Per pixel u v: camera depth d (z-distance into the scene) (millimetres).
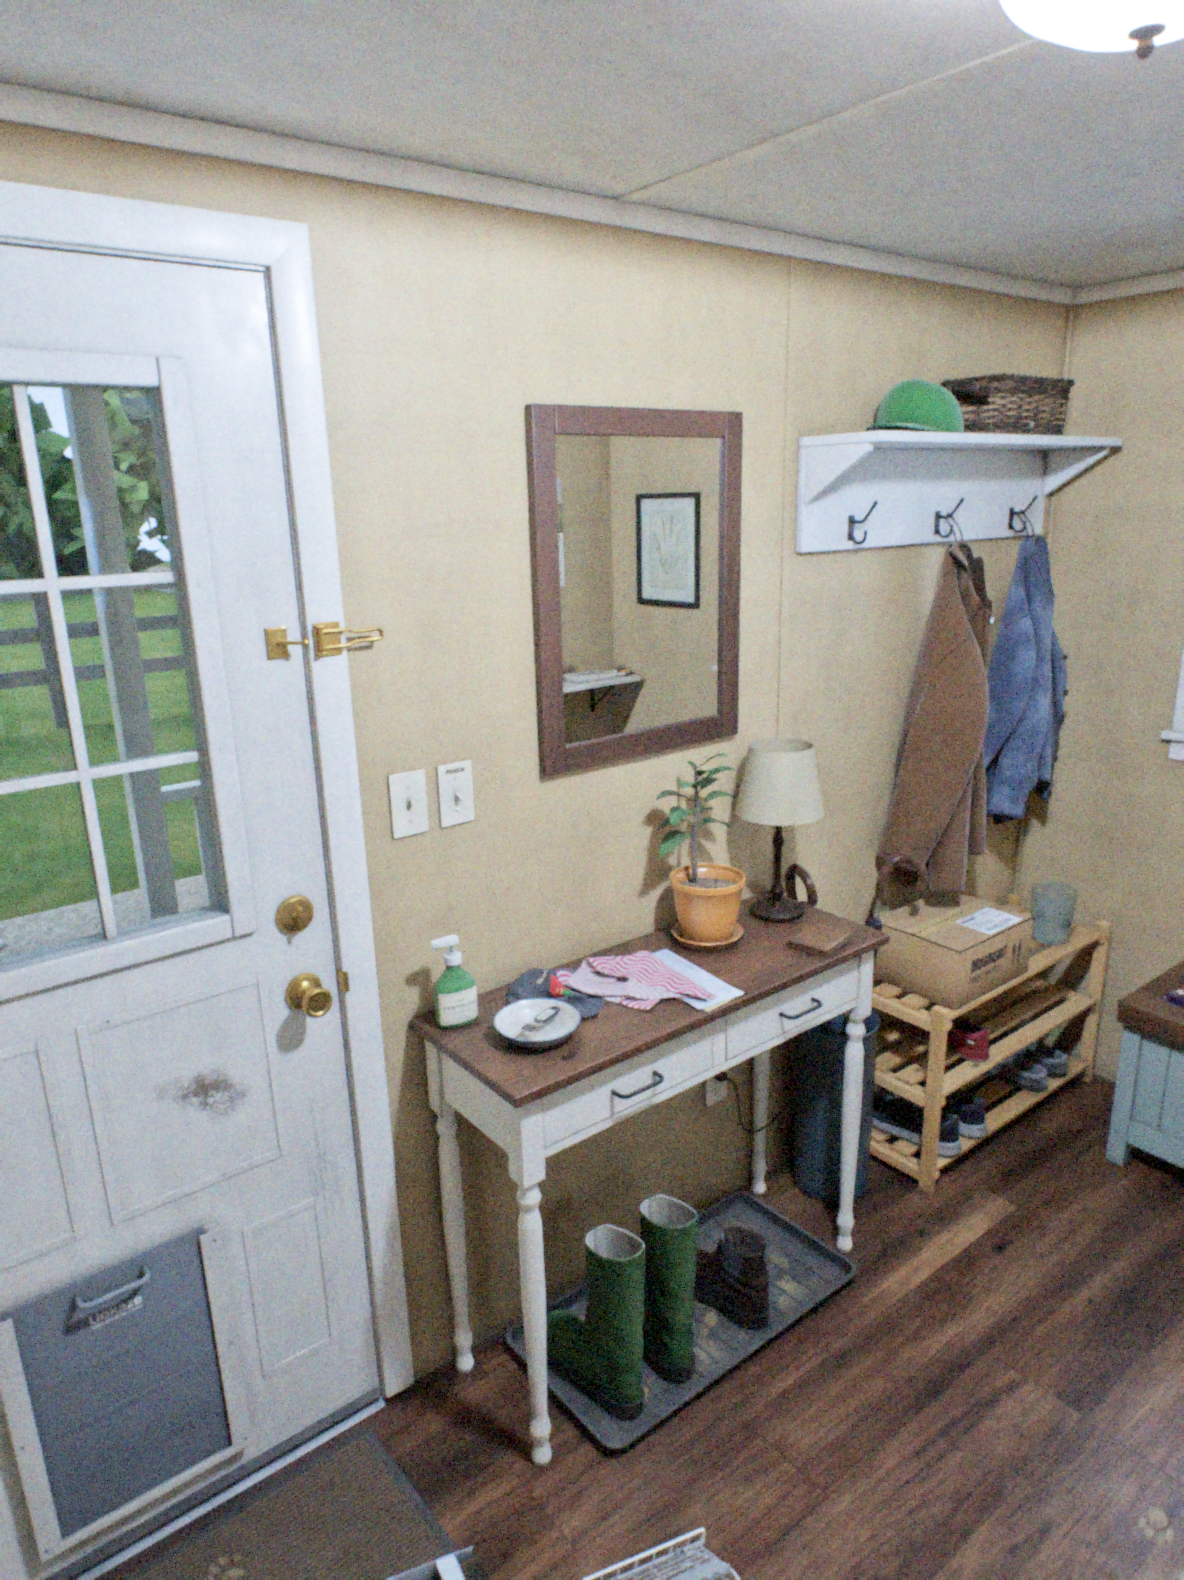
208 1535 1764
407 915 1833
